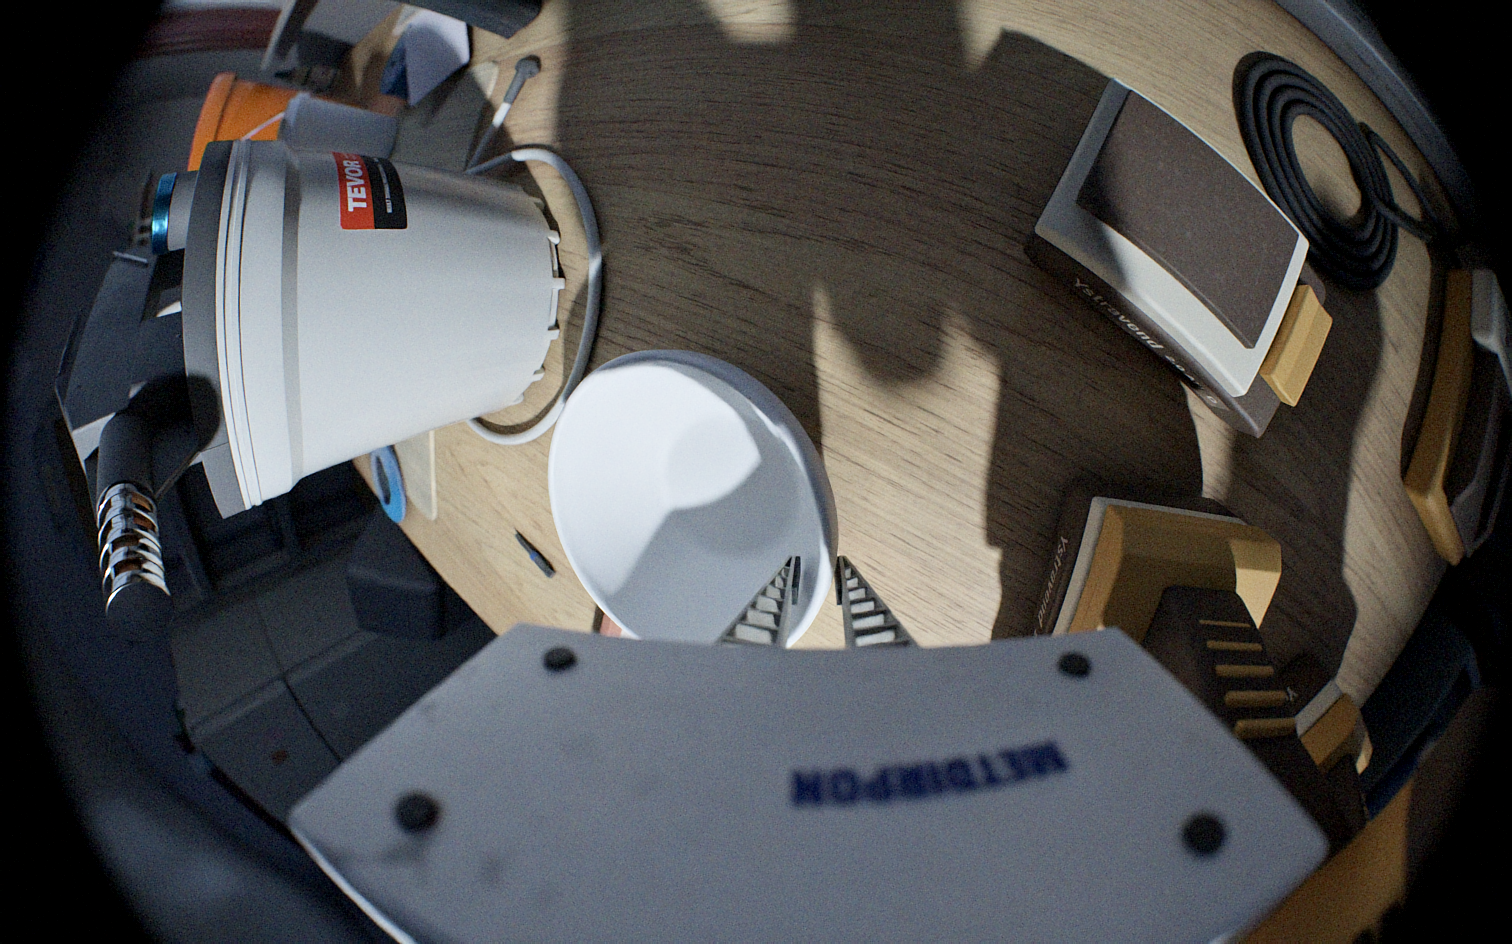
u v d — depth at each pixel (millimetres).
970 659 68
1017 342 155
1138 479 146
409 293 142
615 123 192
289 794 727
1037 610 169
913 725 54
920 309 167
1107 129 82
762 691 64
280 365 93
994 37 111
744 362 206
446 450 346
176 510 521
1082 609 122
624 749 51
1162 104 89
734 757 50
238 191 54
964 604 195
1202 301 81
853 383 188
